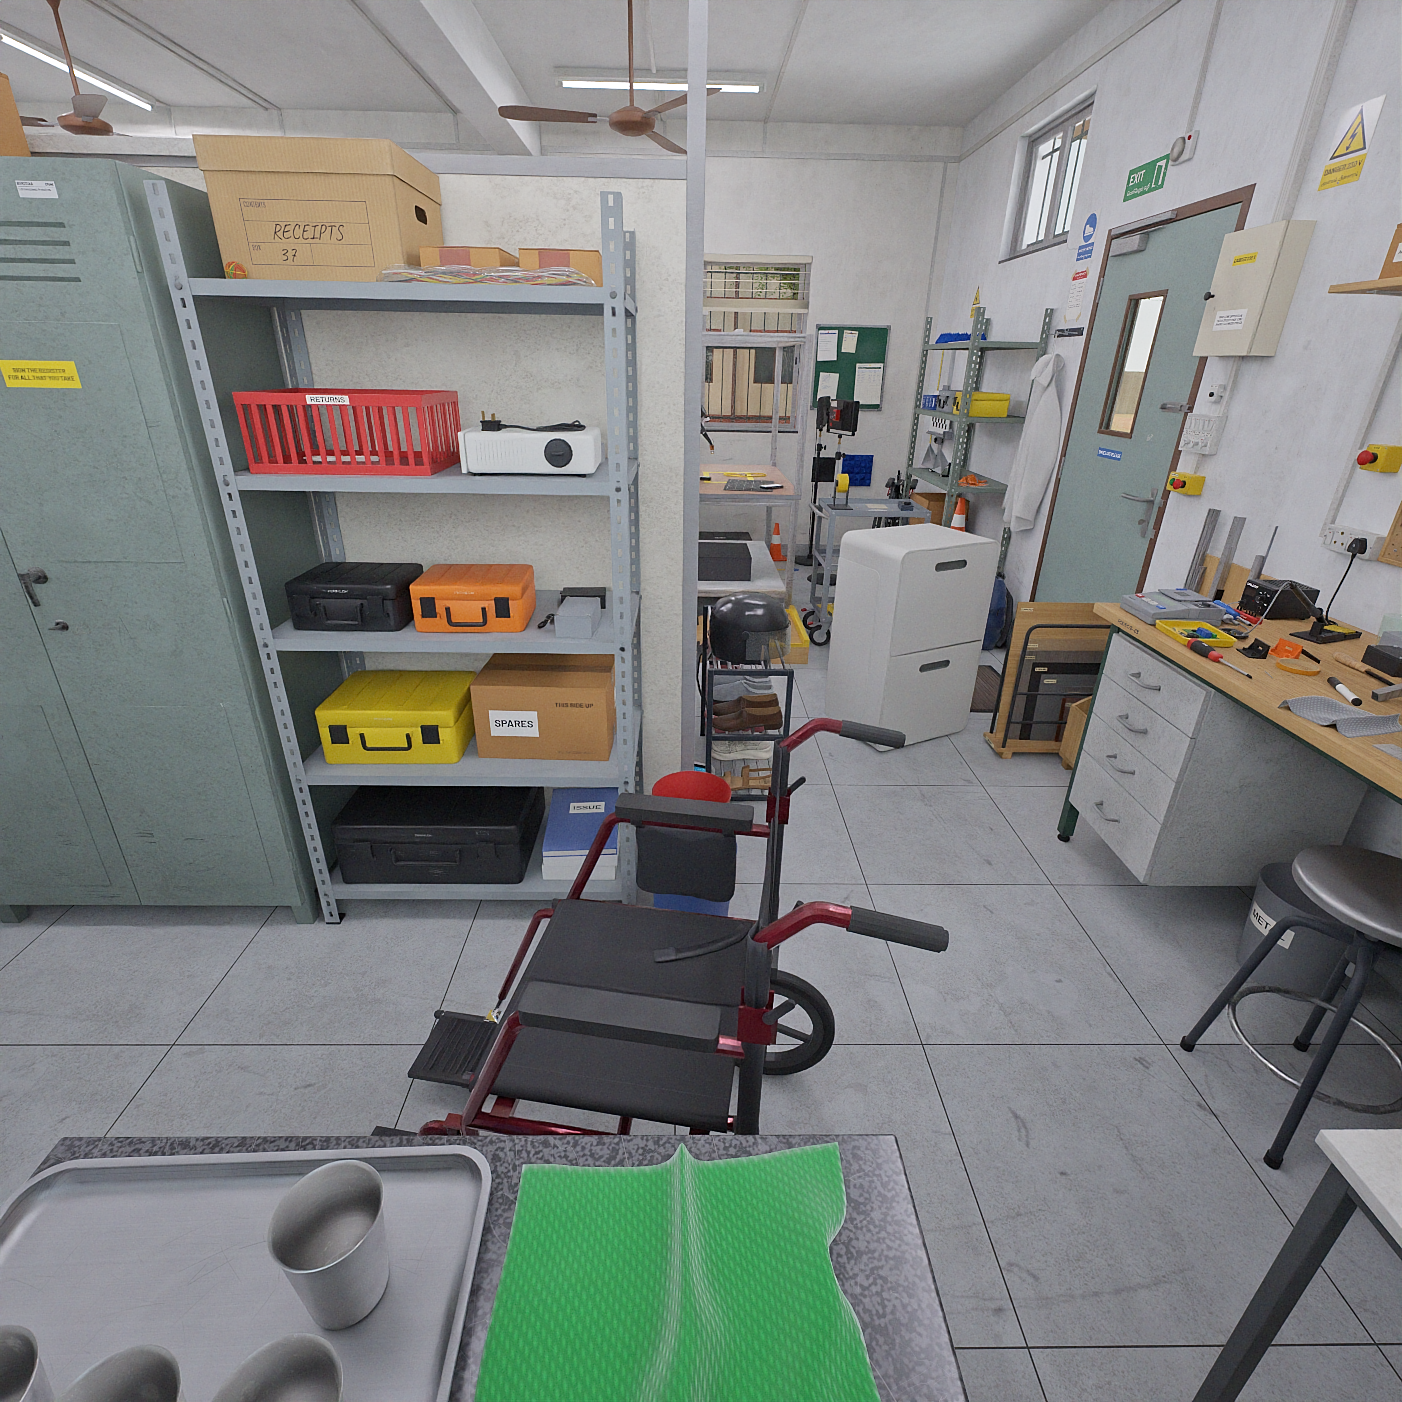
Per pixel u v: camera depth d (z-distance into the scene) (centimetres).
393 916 214.8
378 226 150.9
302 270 153.9
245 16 364.8
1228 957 205.7
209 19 368.8
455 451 190.9
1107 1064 173.2
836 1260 53.8
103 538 161.4
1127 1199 145.0
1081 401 356.8
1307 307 227.4
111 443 153.3
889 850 248.4
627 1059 115.4
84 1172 56.9
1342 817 198.6
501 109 325.0
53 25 379.0
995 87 437.8
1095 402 344.6
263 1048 173.1
